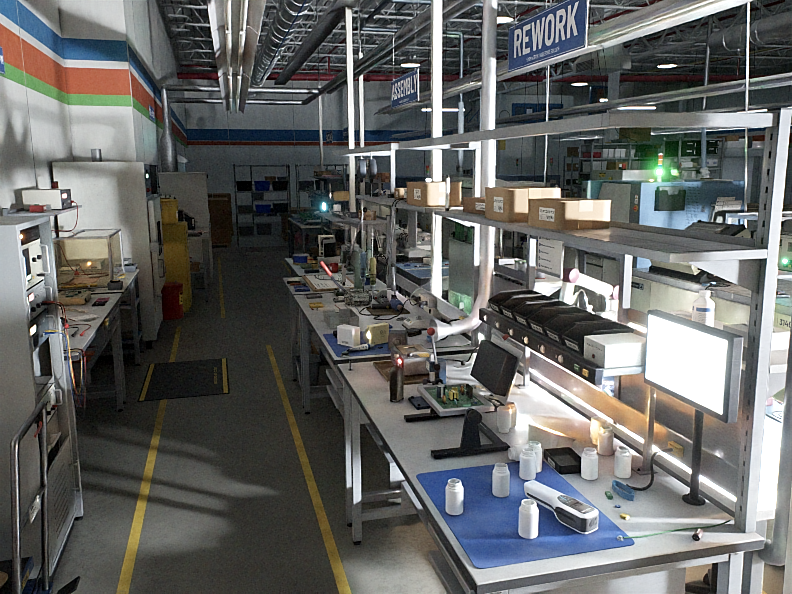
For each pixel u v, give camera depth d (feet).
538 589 5.387
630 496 6.340
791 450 5.898
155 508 12.441
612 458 7.264
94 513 12.303
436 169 14.324
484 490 6.551
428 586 10.057
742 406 5.746
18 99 18.757
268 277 38.296
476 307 10.631
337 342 12.100
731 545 5.658
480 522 5.969
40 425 8.493
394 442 7.715
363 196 15.678
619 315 7.965
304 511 12.255
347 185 35.226
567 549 5.550
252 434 15.795
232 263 44.016
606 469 7.004
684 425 6.999
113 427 16.337
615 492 6.517
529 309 8.528
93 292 17.251
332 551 10.979
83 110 25.423
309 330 20.134
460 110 44.975
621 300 7.909
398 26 61.909
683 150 48.695
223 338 24.692
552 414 8.545
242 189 51.089
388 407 8.834
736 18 46.008
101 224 22.186
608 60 54.670
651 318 6.479
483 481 6.737
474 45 72.653
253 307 30.113
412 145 9.685
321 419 16.682
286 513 12.192
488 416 8.491
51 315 10.967
